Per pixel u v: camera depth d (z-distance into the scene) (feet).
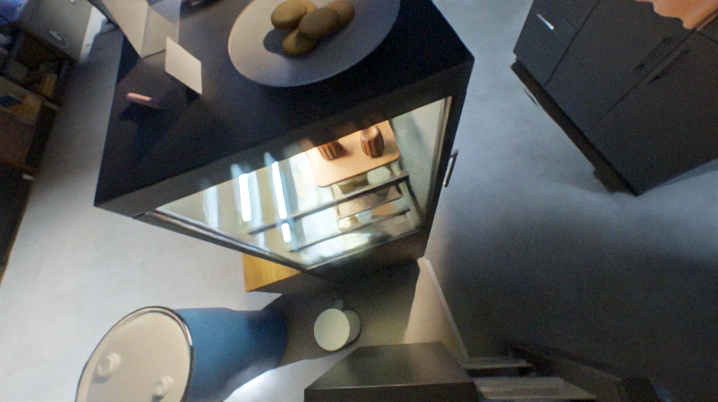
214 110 1.053
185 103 1.112
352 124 0.981
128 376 2.565
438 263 4.497
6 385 5.385
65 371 5.228
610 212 4.239
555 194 4.526
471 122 5.448
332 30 1.003
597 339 3.661
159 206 1.095
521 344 3.256
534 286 4.060
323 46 1.032
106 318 5.500
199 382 2.552
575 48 4.148
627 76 3.582
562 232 4.272
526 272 4.158
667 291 3.710
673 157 3.398
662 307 3.655
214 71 1.157
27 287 6.282
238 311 3.825
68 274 6.180
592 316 3.769
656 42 3.182
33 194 7.600
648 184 3.792
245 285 2.931
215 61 1.185
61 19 10.194
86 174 7.478
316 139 0.999
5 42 8.593
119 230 6.388
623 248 4.011
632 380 1.727
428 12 1.005
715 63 2.800
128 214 1.085
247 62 1.057
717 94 2.857
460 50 0.895
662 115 3.357
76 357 5.296
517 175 4.800
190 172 0.965
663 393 1.789
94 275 6.009
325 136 0.998
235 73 1.119
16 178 7.419
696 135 3.119
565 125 4.977
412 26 0.994
